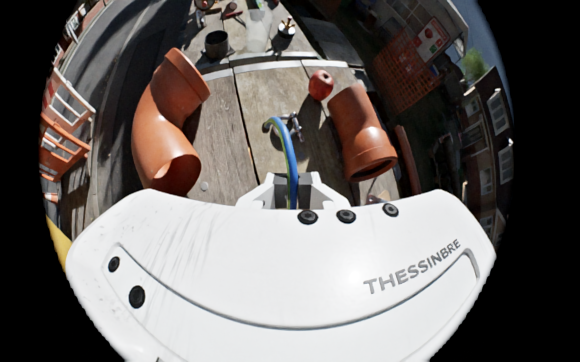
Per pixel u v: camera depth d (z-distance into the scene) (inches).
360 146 9.75
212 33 18.18
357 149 9.91
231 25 22.74
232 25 22.78
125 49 42.41
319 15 88.59
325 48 68.20
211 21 22.32
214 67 19.31
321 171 12.52
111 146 30.43
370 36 96.85
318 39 69.79
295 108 13.83
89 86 29.13
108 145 29.93
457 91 136.49
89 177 22.39
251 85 13.56
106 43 39.24
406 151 53.86
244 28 23.02
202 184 10.05
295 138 12.88
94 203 21.11
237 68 13.83
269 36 23.60
